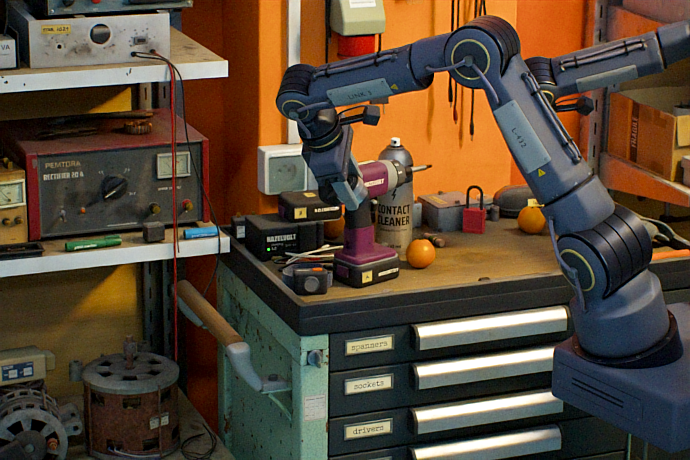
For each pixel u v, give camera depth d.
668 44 2.959
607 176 3.801
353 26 3.231
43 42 2.972
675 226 3.829
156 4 3.053
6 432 3.090
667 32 2.964
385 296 2.943
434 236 3.324
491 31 2.540
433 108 3.448
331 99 2.689
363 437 3.006
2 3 3.272
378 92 2.653
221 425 3.393
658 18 3.577
